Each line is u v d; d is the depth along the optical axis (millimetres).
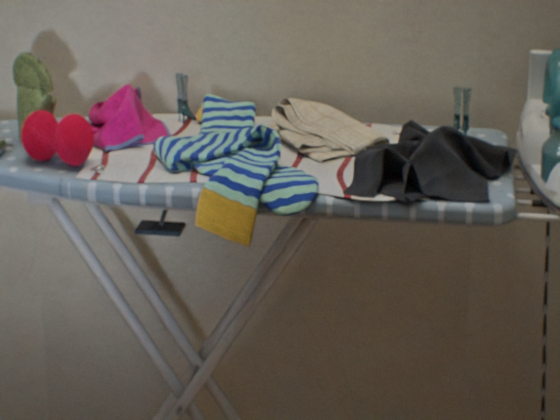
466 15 1810
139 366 2065
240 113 1802
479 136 1771
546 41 1799
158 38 1904
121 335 2055
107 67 1932
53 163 1678
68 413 2114
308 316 1985
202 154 1640
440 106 1853
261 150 1637
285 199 1544
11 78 1966
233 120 1792
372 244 1932
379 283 1947
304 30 1860
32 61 1714
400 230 1917
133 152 1716
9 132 1812
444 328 1948
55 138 1643
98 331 2061
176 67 1912
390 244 1926
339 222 1932
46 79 1716
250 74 1893
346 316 1973
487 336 1939
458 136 1607
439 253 1916
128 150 1724
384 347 1975
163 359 1770
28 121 1659
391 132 1788
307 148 1694
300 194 1543
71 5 1915
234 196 1556
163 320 1859
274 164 1583
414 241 1918
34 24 1935
